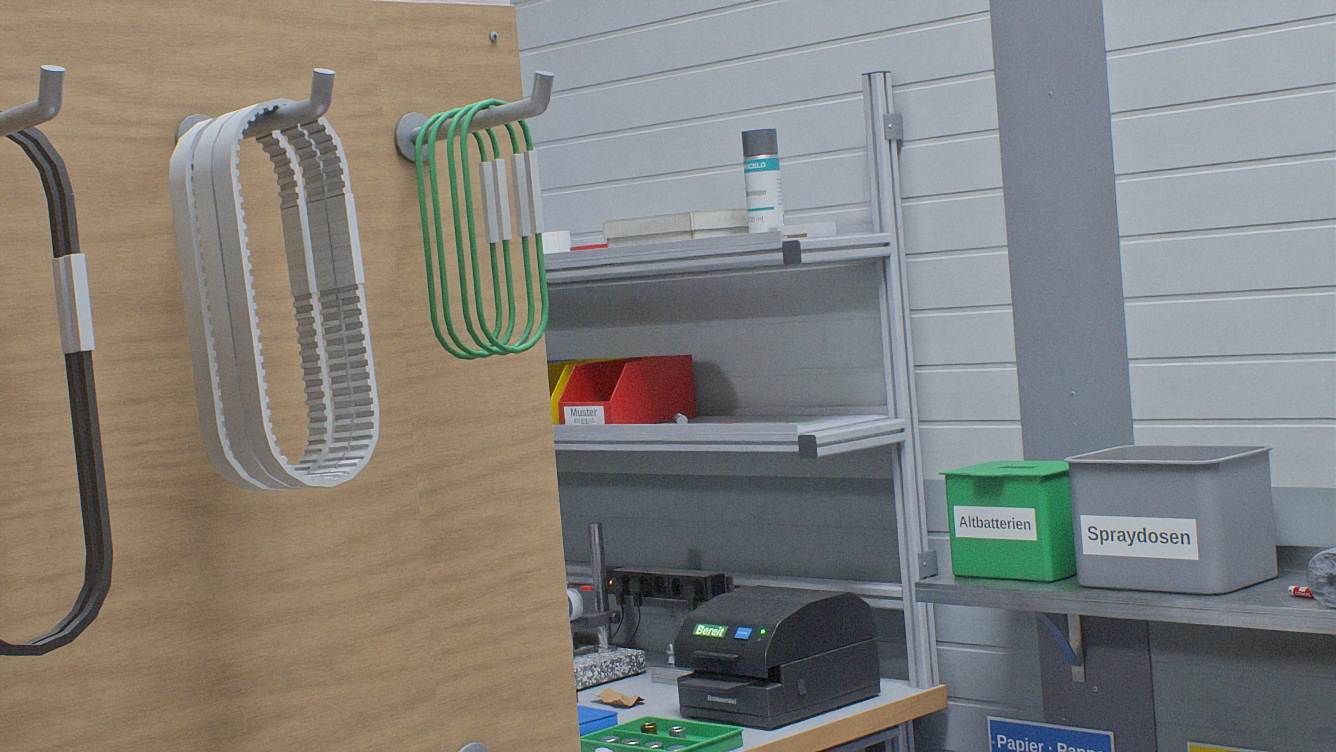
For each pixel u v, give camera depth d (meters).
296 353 1.682
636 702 3.704
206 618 1.618
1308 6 3.025
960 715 3.630
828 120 3.715
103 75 1.566
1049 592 3.129
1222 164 3.153
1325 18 3.010
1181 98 3.191
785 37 3.771
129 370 1.576
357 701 1.717
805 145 3.761
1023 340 3.448
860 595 3.713
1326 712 3.117
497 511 1.828
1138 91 3.245
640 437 3.725
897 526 3.618
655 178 4.058
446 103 1.798
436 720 1.775
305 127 1.571
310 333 1.623
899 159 3.606
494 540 1.825
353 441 1.580
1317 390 3.074
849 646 3.525
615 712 3.453
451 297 1.797
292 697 1.673
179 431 1.605
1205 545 2.971
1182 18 3.176
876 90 3.555
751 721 3.413
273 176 1.671
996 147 3.453
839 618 3.510
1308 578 2.824
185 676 1.604
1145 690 3.343
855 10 3.645
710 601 3.590
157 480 1.590
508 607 1.834
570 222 4.251
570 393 3.932
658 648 4.185
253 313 1.503
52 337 1.532
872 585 3.682
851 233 3.676
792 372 3.843
